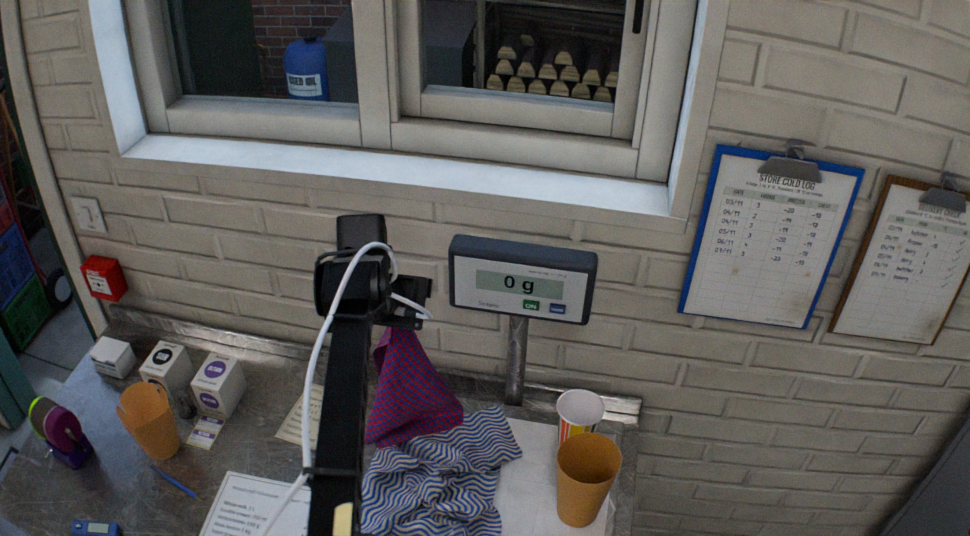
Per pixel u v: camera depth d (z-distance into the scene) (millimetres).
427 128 1096
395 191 1064
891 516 1364
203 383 1174
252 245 1202
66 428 1033
